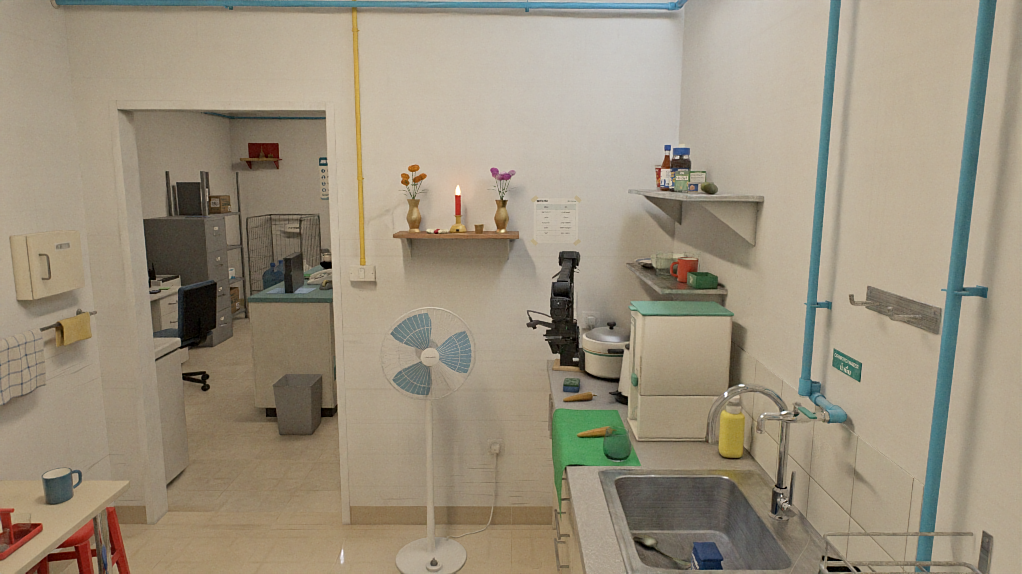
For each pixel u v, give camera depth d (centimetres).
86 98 293.3
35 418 271.1
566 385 263.7
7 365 245.0
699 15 265.7
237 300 786.6
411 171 290.9
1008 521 99.4
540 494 325.6
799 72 172.6
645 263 280.0
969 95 100.5
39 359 261.3
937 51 116.5
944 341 106.1
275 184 852.5
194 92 293.2
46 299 277.2
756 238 202.6
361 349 312.9
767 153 194.1
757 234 201.8
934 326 116.3
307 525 326.2
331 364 464.8
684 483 190.3
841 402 149.9
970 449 107.7
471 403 317.7
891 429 130.1
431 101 294.5
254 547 306.6
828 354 156.2
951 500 112.3
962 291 104.3
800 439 170.0
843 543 147.8
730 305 226.4
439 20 289.0
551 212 302.8
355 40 287.7
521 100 294.7
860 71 142.3
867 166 139.3
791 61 177.6
